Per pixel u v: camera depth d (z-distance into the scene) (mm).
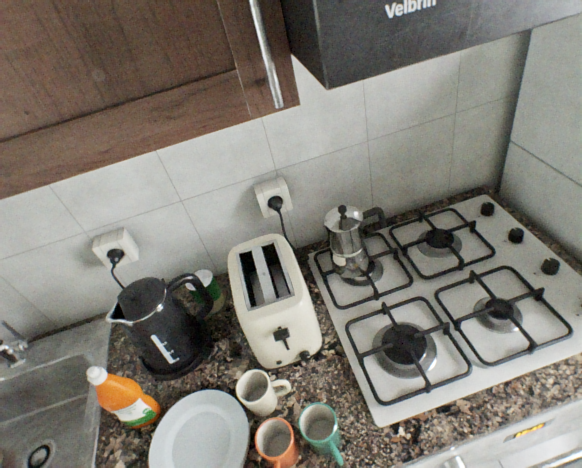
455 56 885
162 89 461
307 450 730
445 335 840
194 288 967
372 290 970
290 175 977
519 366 758
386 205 1130
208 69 460
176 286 857
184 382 892
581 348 759
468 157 1094
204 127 496
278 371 865
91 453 807
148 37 422
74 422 1055
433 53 373
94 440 827
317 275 1044
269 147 912
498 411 712
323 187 1028
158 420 835
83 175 837
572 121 831
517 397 723
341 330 903
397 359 797
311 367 856
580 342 768
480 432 692
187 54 443
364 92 884
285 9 425
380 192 1092
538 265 922
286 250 880
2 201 827
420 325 870
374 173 1043
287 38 453
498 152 1111
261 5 424
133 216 935
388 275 995
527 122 961
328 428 747
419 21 349
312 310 809
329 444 667
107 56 424
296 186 1004
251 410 770
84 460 800
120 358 979
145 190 899
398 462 684
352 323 900
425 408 737
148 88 456
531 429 751
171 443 770
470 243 1016
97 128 462
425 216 1068
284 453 661
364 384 797
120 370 952
